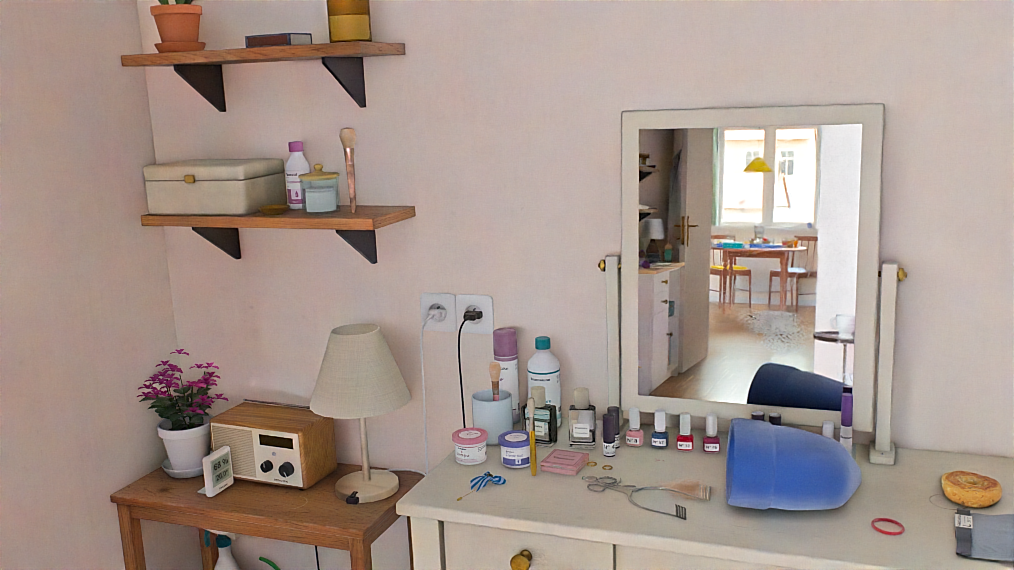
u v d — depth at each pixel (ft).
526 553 4.942
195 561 7.605
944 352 5.365
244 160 6.509
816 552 4.367
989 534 4.407
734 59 5.436
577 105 5.815
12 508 5.956
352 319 6.707
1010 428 5.326
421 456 6.740
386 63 6.206
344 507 6.175
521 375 6.330
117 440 6.764
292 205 6.383
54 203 6.173
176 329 7.285
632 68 5.650
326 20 6.295
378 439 6.840
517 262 6.171
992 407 5.336
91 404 6.526
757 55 5.388
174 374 6.965
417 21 6.070
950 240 5.234
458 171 6.185
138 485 6.666
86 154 6.407
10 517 5.944
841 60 5.239
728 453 5.158
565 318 6.133
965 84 5.051
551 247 6.066
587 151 5.852
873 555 4.321
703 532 4.598
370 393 6.028
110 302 6.655
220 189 6.191
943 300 5.310
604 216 5.900
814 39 5.266
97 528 6.620
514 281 6.206
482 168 6.121
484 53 5.956
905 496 4.894
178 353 6.925
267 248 6.836
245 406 6.862
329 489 6.461
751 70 5.416
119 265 6.722
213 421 6.628
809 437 4.782
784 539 4.499
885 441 5.349
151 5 6.755
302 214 6.138
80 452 6.451
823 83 5.296
